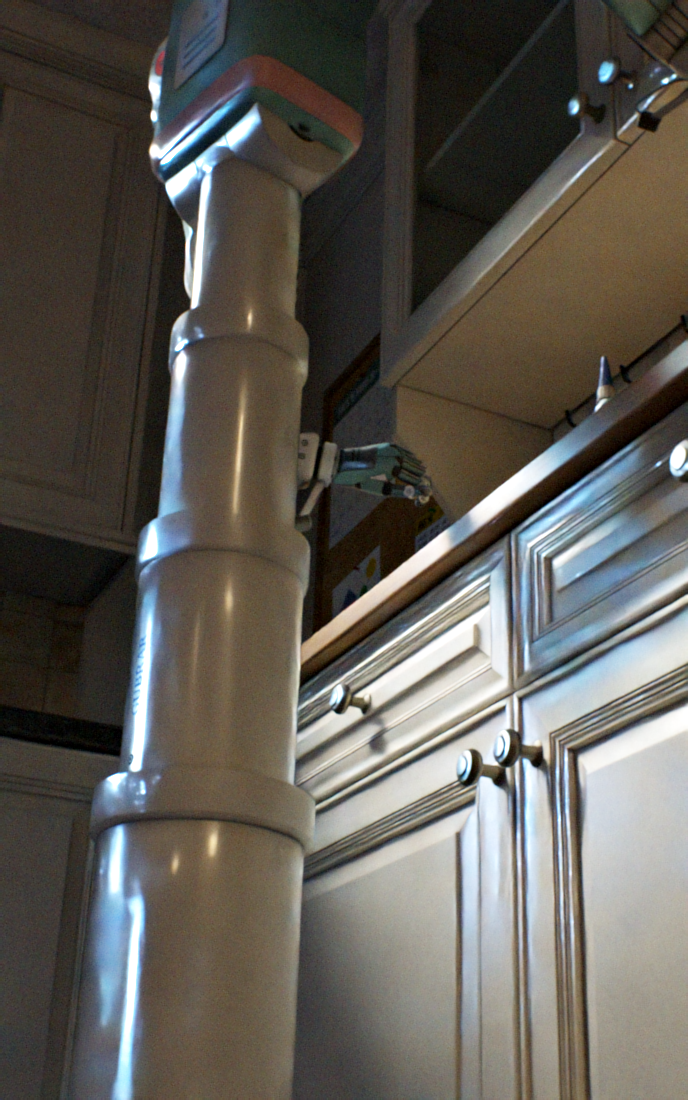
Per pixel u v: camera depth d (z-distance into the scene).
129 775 1.014
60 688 2.772
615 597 1.169
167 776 1.001
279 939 0.991
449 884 1.308
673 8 1.274
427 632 1.466
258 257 1.238
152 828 0.995
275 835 1.014
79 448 2.609
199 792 0.994
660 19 1.279
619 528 1.187
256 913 0.981
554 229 1.783
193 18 1.374
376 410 2.858
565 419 2.207
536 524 1.314
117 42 2.938
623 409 1.175
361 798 1.517
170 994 0.942
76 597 2.818
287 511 1.154
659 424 1.164
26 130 2.817
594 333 1.977
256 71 1.254
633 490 1.188
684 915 1.007
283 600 1.103
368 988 1.404
